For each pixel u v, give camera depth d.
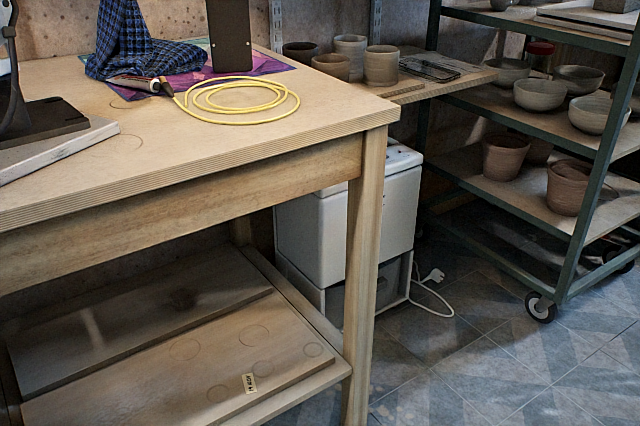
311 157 0.783
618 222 1.427
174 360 1.087
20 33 1.012
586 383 1.363
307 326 1.198
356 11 1.430
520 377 1.379
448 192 1.913
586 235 1.373
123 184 0.611
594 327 1.537
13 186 0.592
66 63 1.010
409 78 1.243
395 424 1.257
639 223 2.018
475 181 1.626
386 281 1.434
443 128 1.860
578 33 1.231
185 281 1.306
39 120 0.686
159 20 1.146
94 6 1.062
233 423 0.980
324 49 1.427
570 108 1.324
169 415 0.973
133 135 0.713
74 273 1.291
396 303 1.545
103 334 1.150
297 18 1.337
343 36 1.299
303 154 0.772
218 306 1.228
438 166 1.714
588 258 1.825
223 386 1.031
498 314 1.584
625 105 1.136
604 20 1.207
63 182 0.600
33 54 1.040
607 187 1.595
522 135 1.700
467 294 1.662
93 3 1.059
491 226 1.998
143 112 0.789
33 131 0.655
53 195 0.575
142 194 0.652
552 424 1.258
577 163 1.484
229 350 1.111
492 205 2.101
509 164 1.580
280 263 1.479
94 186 0.593
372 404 1.306
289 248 1.399
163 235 0.695
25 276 0.612
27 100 0.780
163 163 0.642
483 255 1.606
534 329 1.530
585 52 2.166
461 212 2.084
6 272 0.597
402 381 1.367
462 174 1.666
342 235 1.278
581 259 1.820
